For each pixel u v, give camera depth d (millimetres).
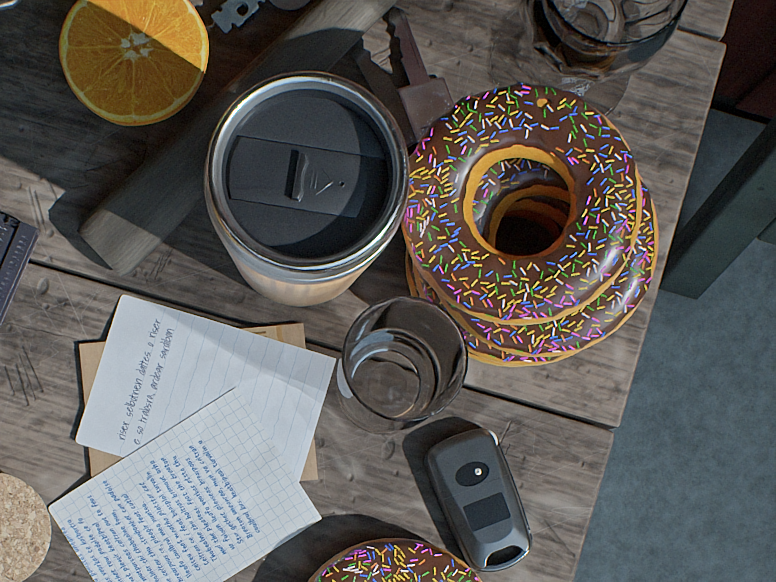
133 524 958
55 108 966
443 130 840
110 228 941
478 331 875
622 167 829
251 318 964
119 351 959
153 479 957
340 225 803
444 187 840
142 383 958
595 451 961
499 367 963
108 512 957
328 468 961
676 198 965
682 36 967
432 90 960
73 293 963
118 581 958
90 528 958
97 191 965
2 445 961
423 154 842
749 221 1548
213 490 957
